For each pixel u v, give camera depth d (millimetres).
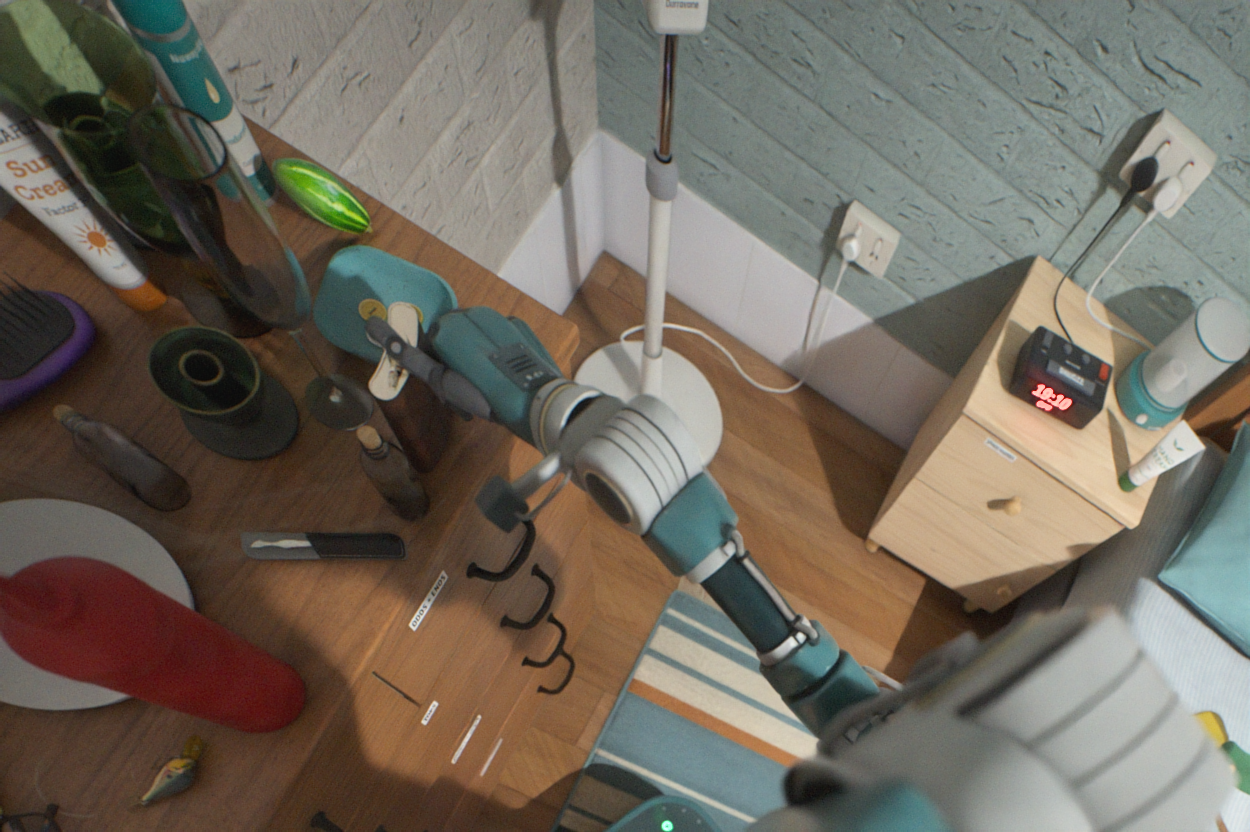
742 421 1540
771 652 500
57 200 449
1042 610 1437
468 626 756
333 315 559
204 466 538
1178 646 1141
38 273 515
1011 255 1140
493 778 1221
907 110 1012
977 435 1112
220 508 540
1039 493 1173
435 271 597
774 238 1290
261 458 547
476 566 687
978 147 1018
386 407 496
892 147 1065
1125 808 190
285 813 575
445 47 832
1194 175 919
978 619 1685
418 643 657
